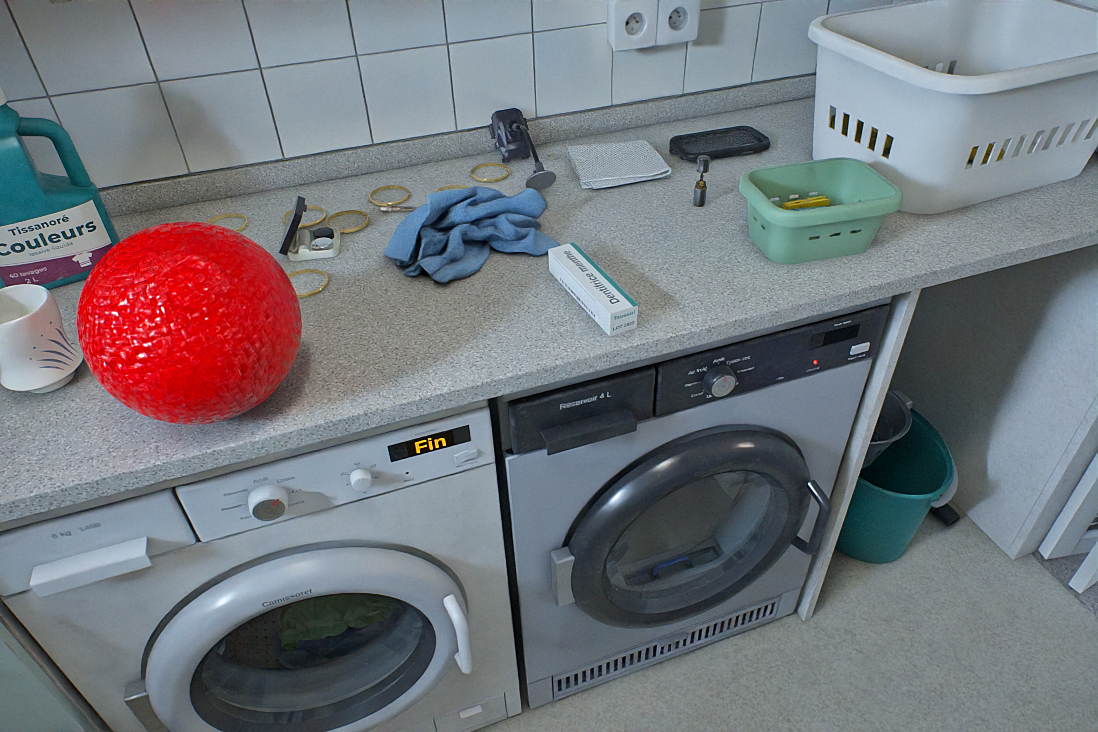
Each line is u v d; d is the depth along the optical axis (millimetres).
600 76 1385
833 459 1315
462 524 1080
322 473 928
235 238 779
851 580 1706
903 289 1052
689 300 1009
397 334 967
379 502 997
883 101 1129
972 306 1675
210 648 992
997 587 1683
